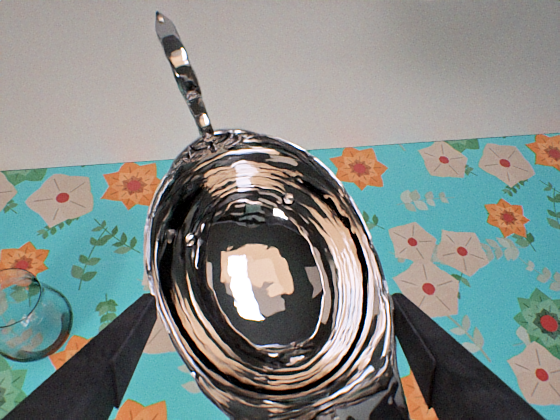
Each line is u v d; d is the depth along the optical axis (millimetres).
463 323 606
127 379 147
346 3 534
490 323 610
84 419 116
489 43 618
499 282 644
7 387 519
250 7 519
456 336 596
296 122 686
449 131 761
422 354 143
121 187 676
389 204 700
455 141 782
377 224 678
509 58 646
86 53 535
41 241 619
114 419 511
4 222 629
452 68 645
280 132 698
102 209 653
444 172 743
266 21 537
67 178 676
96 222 641
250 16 528
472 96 699
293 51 578
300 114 673
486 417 108
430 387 137
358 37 576
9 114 590
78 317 568
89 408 119
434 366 135
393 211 693
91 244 623
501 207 715
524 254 672
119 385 139
